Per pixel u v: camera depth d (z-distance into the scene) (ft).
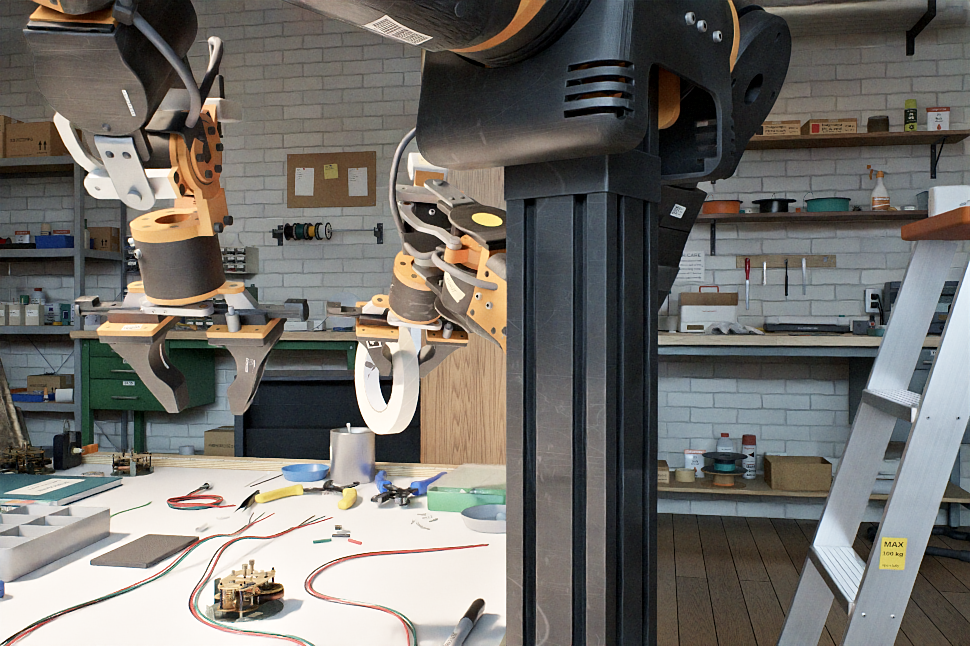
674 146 1.715
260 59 15.564
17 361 16.571
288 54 15.460
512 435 1.534
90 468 4.597
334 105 15.302
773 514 13.929
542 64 1.325
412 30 1.089
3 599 2.513
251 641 2.201
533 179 1.499
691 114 1.683
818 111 13.749
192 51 15.819
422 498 3.881
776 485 12.589
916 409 4.195
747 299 13.851
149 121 1.770
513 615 1.535
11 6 16.539
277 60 15.502
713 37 1.530
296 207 15.432
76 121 1.713
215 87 2.151
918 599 9.978
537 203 1.501
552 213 1.483
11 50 16.545
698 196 2.025
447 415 4.749
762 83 1.907
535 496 1.544
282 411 10.604
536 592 1.507
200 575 2.748
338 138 15.292
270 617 2.374
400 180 15.080
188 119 1.804
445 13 1.079
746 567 11.235
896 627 4.129
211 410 15.801
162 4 1.724
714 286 12.962
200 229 1.953
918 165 13.472
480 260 2.368
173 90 1.977
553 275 1.483
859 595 4.168
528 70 1.339
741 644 8.640
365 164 15.179
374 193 15.152
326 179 15.320
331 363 15.349
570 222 1.463
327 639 2.216
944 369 4.124
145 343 2.061
